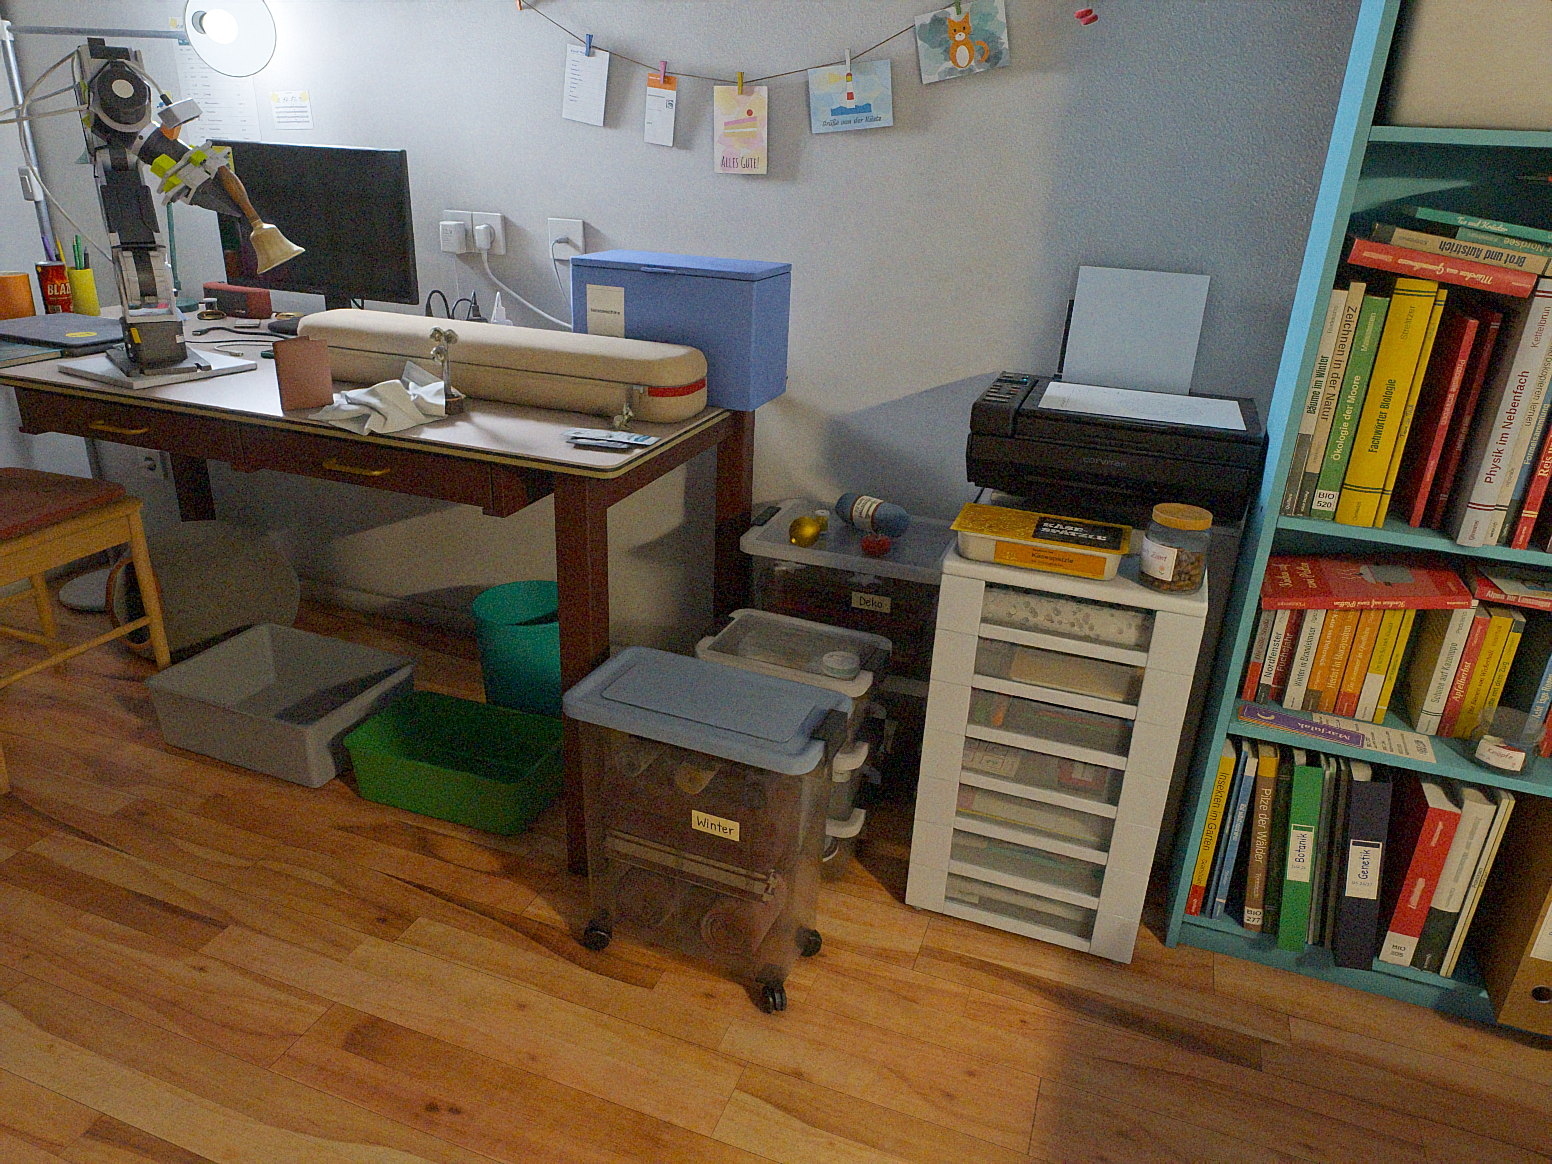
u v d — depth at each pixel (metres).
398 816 1.920
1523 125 1.186
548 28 2.027
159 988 1.520
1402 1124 1.392
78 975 1.537
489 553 2.517
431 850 1.834
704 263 1.760
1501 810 1.440
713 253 2.066
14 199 2.549
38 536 1.898
